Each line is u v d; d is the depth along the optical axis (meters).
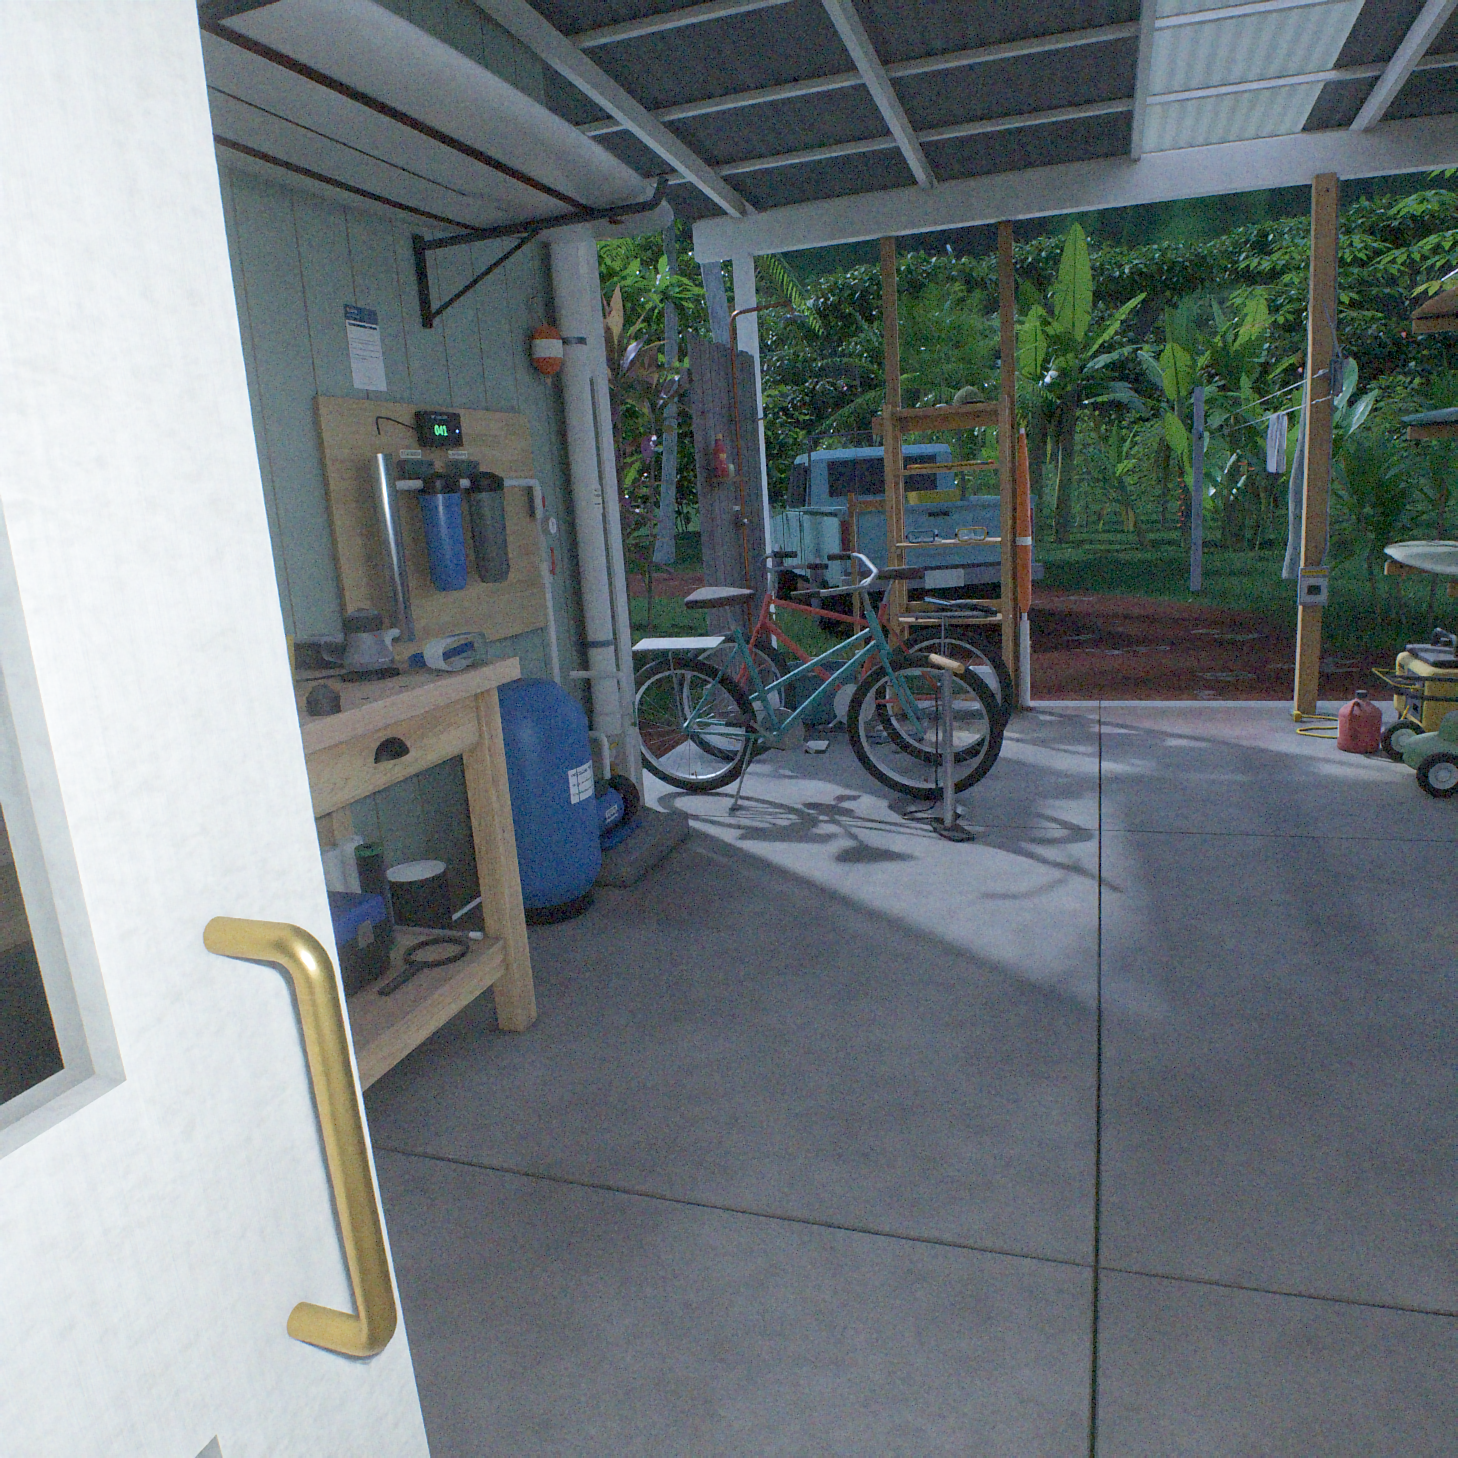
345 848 2.433
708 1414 1.406
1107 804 3.924
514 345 3.519
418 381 3.022
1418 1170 1.776
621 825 3.717
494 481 3.134
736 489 5.394
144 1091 0.325
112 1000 0.314
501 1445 1.375
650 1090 2.223
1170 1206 1.748
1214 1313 1.510
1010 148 5.044
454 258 3.179
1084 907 3.006
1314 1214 1.695
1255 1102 2.017
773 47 3.889
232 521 0.359
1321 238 4.598
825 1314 1.572
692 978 2.736
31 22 0.281
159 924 0.331
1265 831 3.512
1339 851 3.282
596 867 3.213
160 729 0.331
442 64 1.857
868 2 3.566
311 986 0.337
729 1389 1.446
